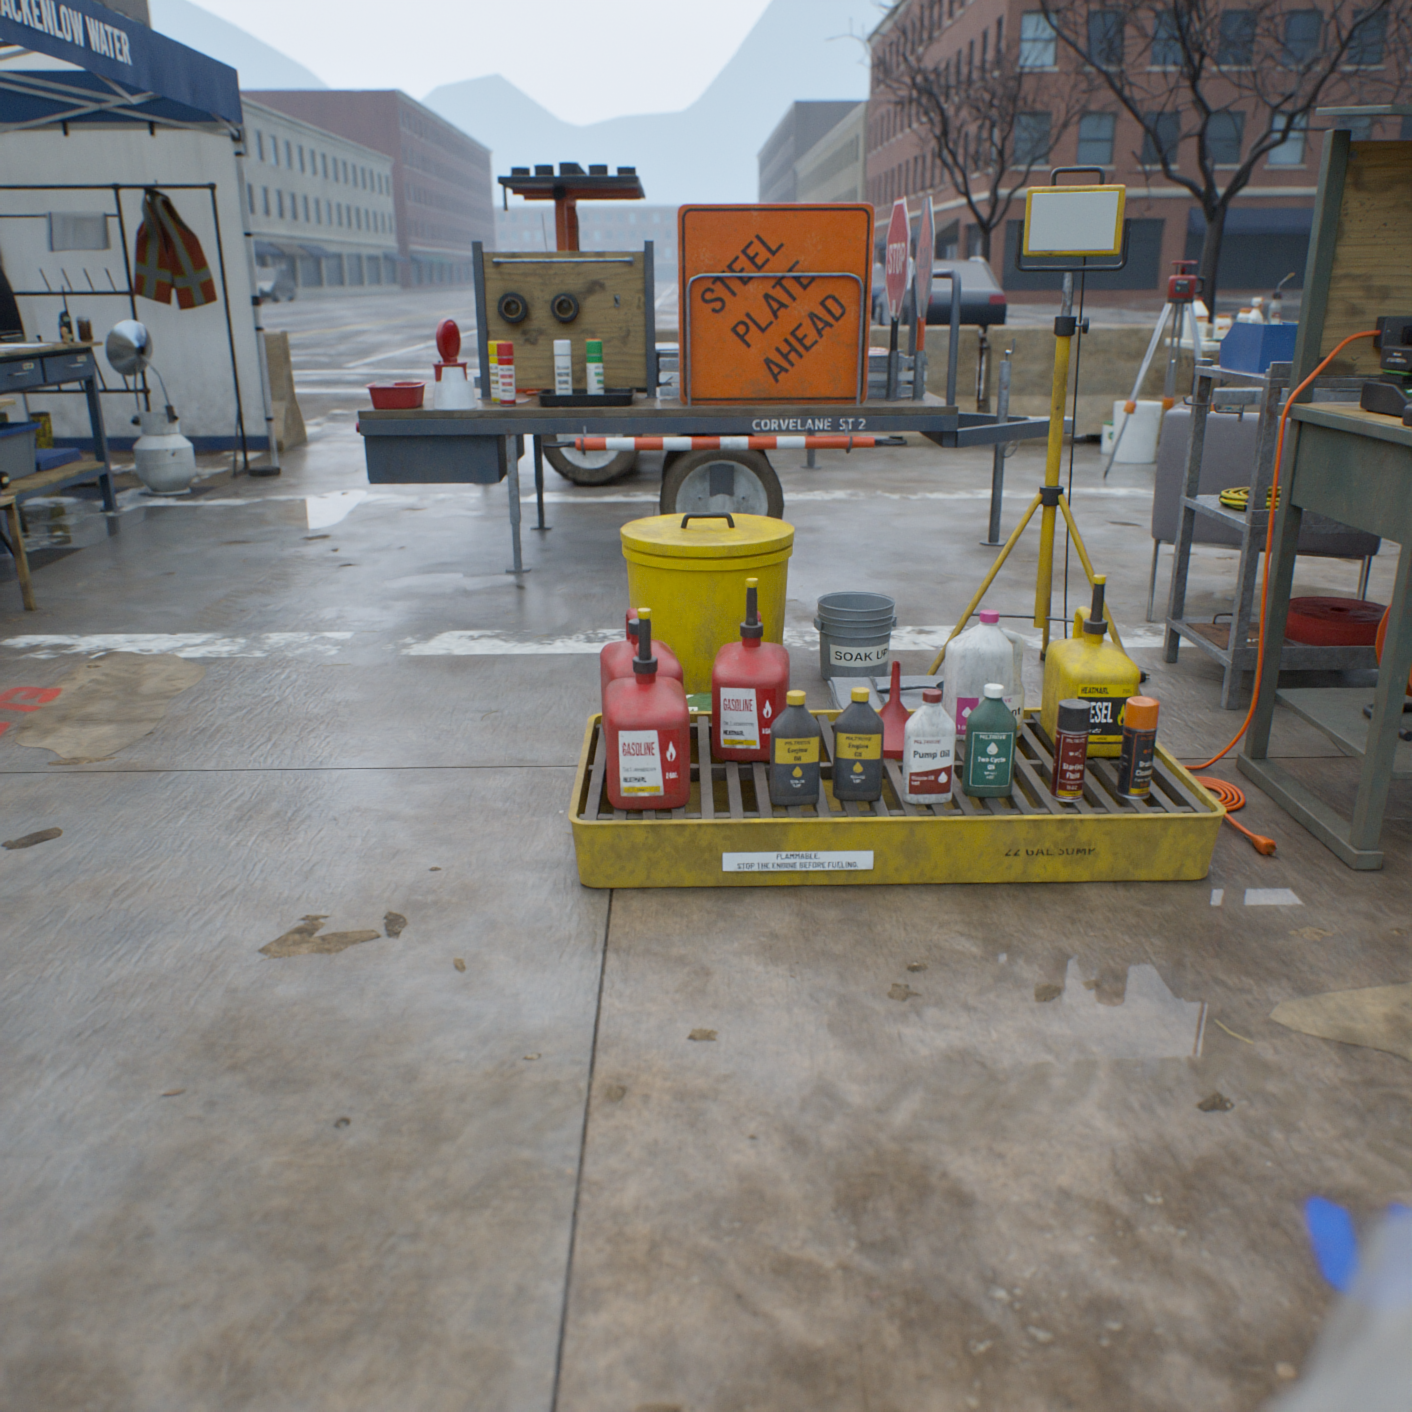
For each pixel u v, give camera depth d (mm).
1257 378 3323
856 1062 1968
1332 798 2946
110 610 4686
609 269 5346
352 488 7382
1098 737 2780
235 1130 1819
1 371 5574
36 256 7771
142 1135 1809
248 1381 1404
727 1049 2003
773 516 5227
